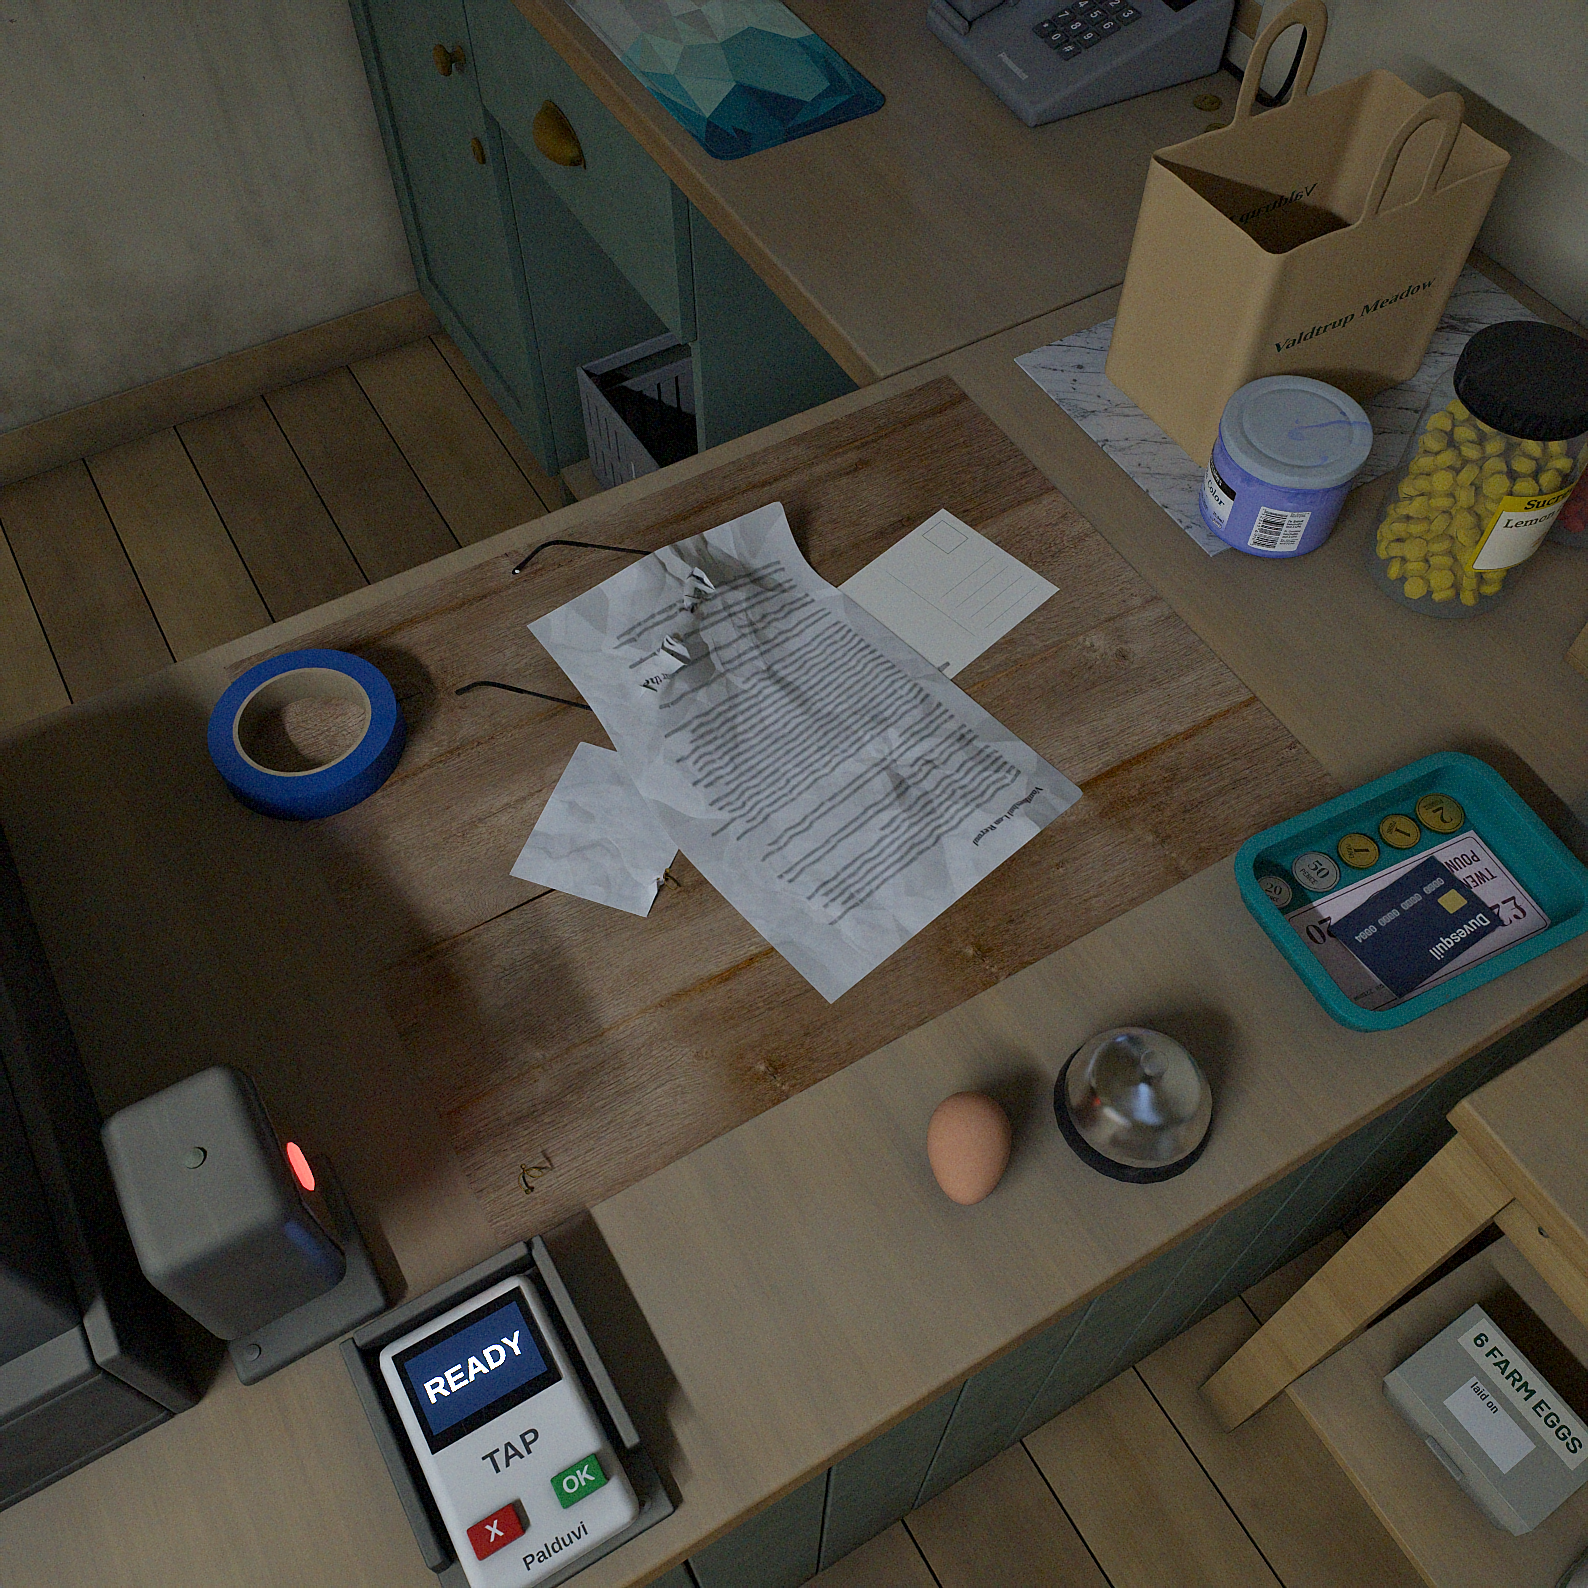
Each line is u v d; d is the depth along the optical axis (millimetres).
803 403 1637
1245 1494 1525
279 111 2129
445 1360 684
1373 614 979
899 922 847
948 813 888
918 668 949
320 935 842
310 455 2369
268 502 2310
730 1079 794
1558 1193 884
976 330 1137
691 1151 771
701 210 1270
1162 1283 1198
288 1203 609
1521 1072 927
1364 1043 807
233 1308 638
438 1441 664
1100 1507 1518
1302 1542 1501
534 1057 800
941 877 863
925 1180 764
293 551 2253
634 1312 726
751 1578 1219
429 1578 661
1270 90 1318
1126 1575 1483
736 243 1235
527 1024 811
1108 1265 740
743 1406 702
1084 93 1278
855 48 1357
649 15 1382
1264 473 946
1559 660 958
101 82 1979
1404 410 1086
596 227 1559
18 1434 624
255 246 2259
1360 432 961
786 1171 766
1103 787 900
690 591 917
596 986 824
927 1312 727
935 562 1001
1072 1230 749
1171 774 906
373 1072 796
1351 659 958
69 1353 618
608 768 906
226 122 2102
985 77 1314
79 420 2311
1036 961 834
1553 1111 913
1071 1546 1498
